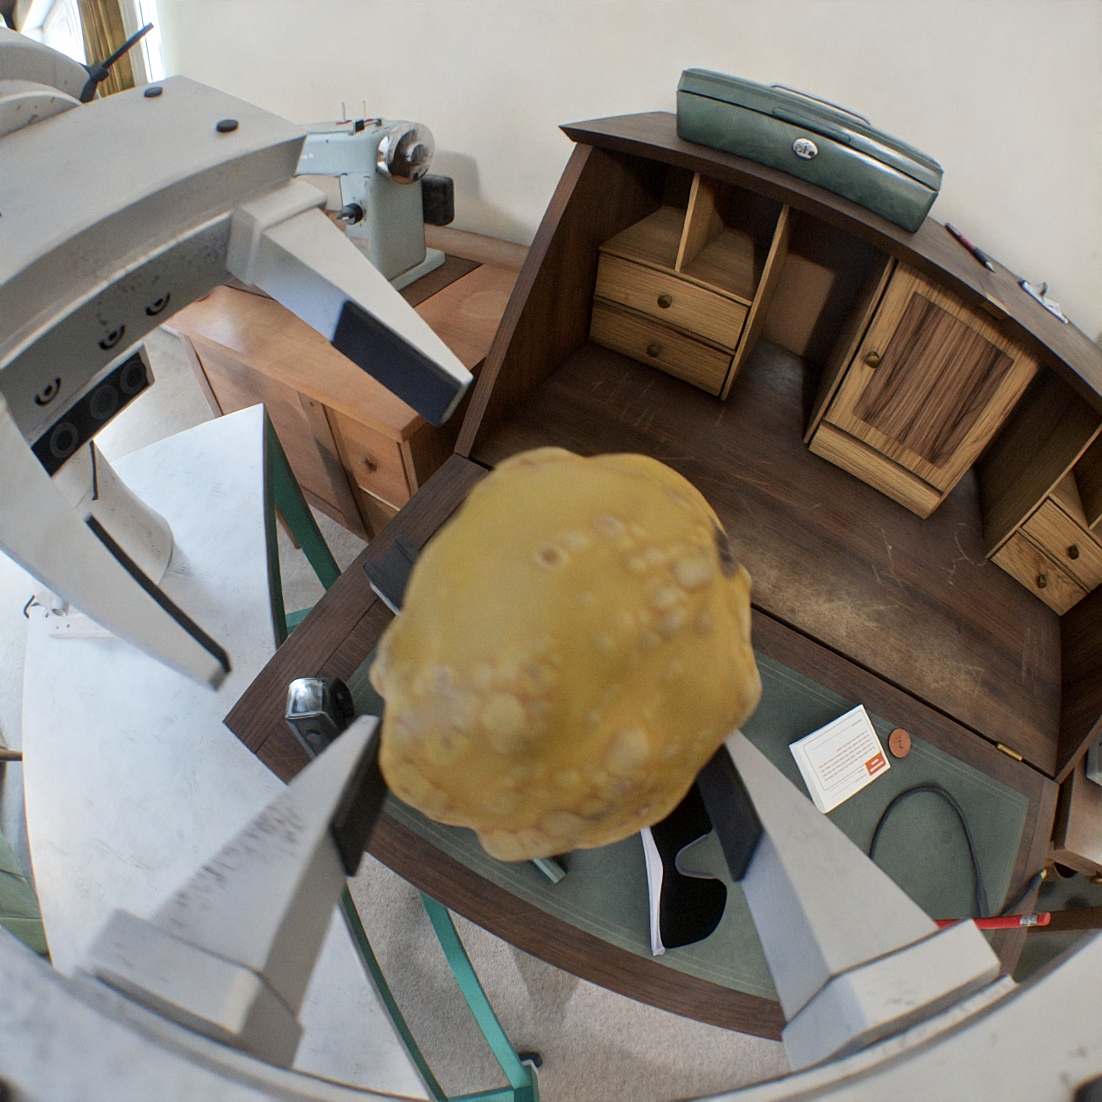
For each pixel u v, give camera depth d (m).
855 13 0.252
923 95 0.290
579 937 0.282
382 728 0.094
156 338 1.908
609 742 0.062
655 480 0.076
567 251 0.460
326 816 0.068
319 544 0.809
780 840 0.064
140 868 0.280
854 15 0.255
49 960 0.346
